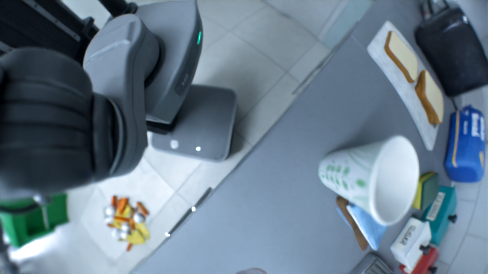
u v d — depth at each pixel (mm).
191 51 263
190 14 251
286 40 1178
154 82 238
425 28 167
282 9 1158
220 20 1196
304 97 201
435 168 191
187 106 870
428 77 170
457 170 144
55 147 60
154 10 254
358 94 202
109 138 138
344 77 204
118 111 141
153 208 1067
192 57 276
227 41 1175
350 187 115
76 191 1066
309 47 1174
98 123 126
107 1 183
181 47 244
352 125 198
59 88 64
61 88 65
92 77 158
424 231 132
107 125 137
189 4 254
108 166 131
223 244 185
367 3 566
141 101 195
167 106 263
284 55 1164
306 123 198
